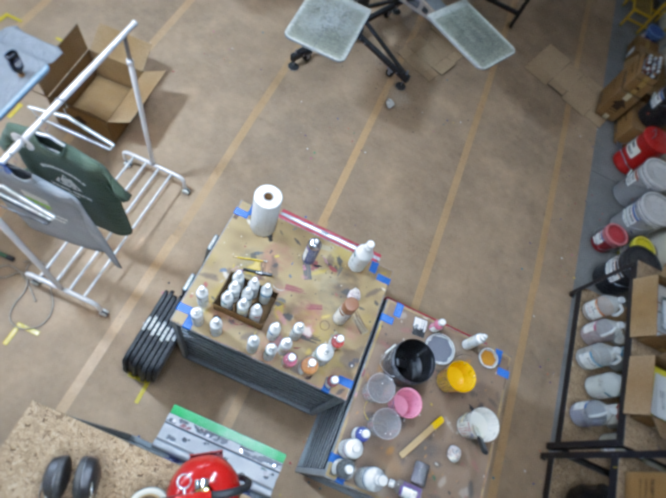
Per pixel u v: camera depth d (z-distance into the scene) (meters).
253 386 2.686
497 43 3.222
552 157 4.171
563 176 4.106
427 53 4.352
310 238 2.282
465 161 3.917
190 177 3.276
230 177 3.348
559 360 3.348
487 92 4.325
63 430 1.217
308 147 3.611
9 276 2.740
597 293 3.669
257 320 1.988
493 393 2.169
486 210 3.755
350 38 2.914
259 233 2.198
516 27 4.827
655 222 3.619
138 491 1.200
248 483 0.915
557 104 4.480
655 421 2.403
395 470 1.933
